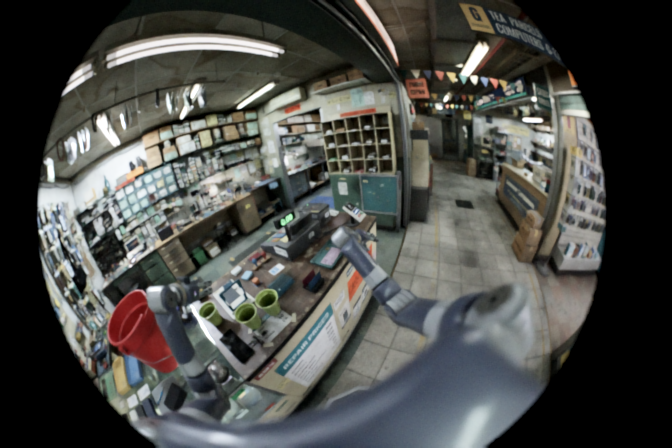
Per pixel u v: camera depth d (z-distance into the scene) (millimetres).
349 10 417
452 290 1269
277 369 449
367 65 1205
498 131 2834
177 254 1955
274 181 3692
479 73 1189
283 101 2572
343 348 1088
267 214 3671
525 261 976
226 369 335
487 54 607
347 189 2629
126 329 216
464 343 58
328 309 725
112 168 1110
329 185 5271
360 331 1208
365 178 2345
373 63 1150
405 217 2470
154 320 302
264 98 2778
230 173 3265
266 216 3900
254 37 591
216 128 2775
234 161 3082
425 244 2025
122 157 1255
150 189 1728
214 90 1596
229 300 641
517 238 1191
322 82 2005
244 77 1580
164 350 268
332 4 353
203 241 2729
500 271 1137
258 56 1177
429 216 2619
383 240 2329
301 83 2406
